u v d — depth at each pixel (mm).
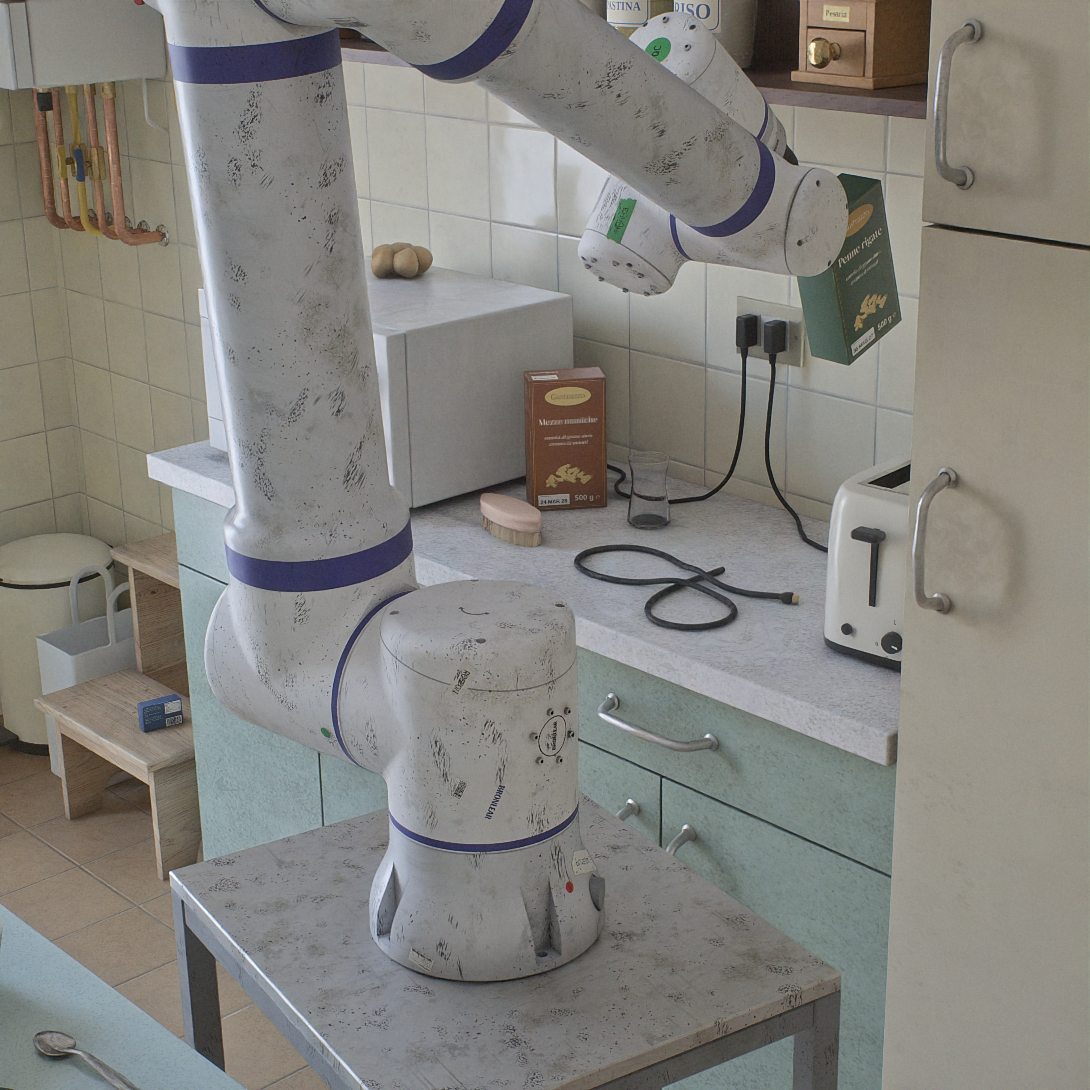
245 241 1477
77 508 4175
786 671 2116
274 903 1676
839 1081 2190
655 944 1603
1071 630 1771
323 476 1554
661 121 1574
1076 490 1731
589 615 2282
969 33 1684
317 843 1777
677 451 2784
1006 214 1715
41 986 1728
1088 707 1778
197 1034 1766
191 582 2997
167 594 3735
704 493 2710
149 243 3650
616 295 2799
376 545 1584
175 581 3515
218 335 1531
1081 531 1737
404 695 1516
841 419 2543
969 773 1901
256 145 1446
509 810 1527
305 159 1461
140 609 3700
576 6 1481
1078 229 1665
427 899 1557
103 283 3876
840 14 2142
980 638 1851
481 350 2642
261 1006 1591
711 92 1854
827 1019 1563
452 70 1420
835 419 2551
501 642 1487
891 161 2384
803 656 2155
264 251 1478
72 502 4163
